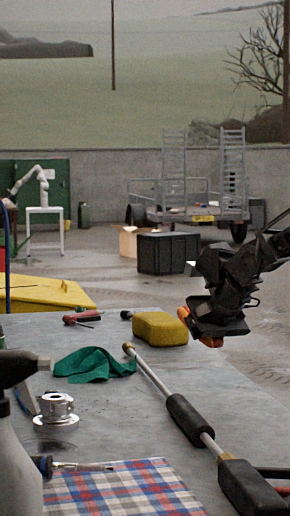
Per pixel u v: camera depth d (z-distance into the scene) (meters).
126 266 10.558
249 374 5.428
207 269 1.725
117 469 1.349
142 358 2.079
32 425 1.579
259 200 15.042
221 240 13.462
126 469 1.349
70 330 2.413
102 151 16.928
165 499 1.231
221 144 12.035
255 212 15.050
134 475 1.323
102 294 8.516
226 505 1.215
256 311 7.535
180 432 1.531
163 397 1.749
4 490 0.935
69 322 2.477
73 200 16.928
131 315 2.540
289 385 5.166
